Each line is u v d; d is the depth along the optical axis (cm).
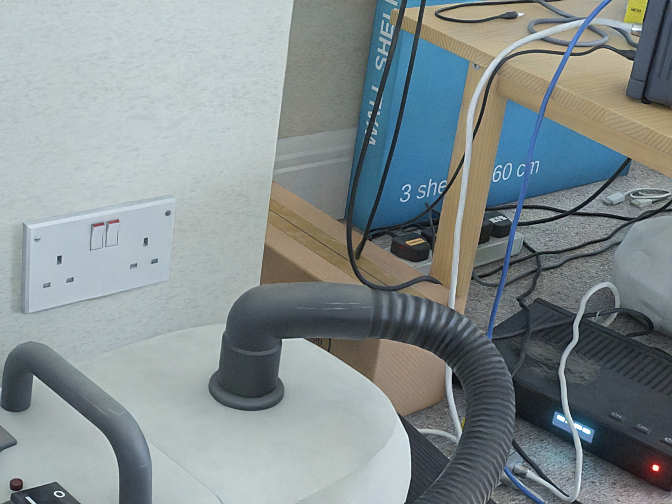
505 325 161.2
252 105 116.1
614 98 122.0
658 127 116.0
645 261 172.8
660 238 172.3
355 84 188.1
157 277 116.6
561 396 146.9
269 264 152.8
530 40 127.3
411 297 97.6
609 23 123.5
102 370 99.0
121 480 82.2
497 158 203.2
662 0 117.0
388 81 181.8
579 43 135.8
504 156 204.1
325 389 100.8
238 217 121.1
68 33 100.8
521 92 141.3
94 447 89.2
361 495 94.2
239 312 94.8
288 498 89.2
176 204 115.5
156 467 88.1
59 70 101.7
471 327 97.3
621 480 143.5
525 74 126.2
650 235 173.8
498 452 90.8
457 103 191.3
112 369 99.3
